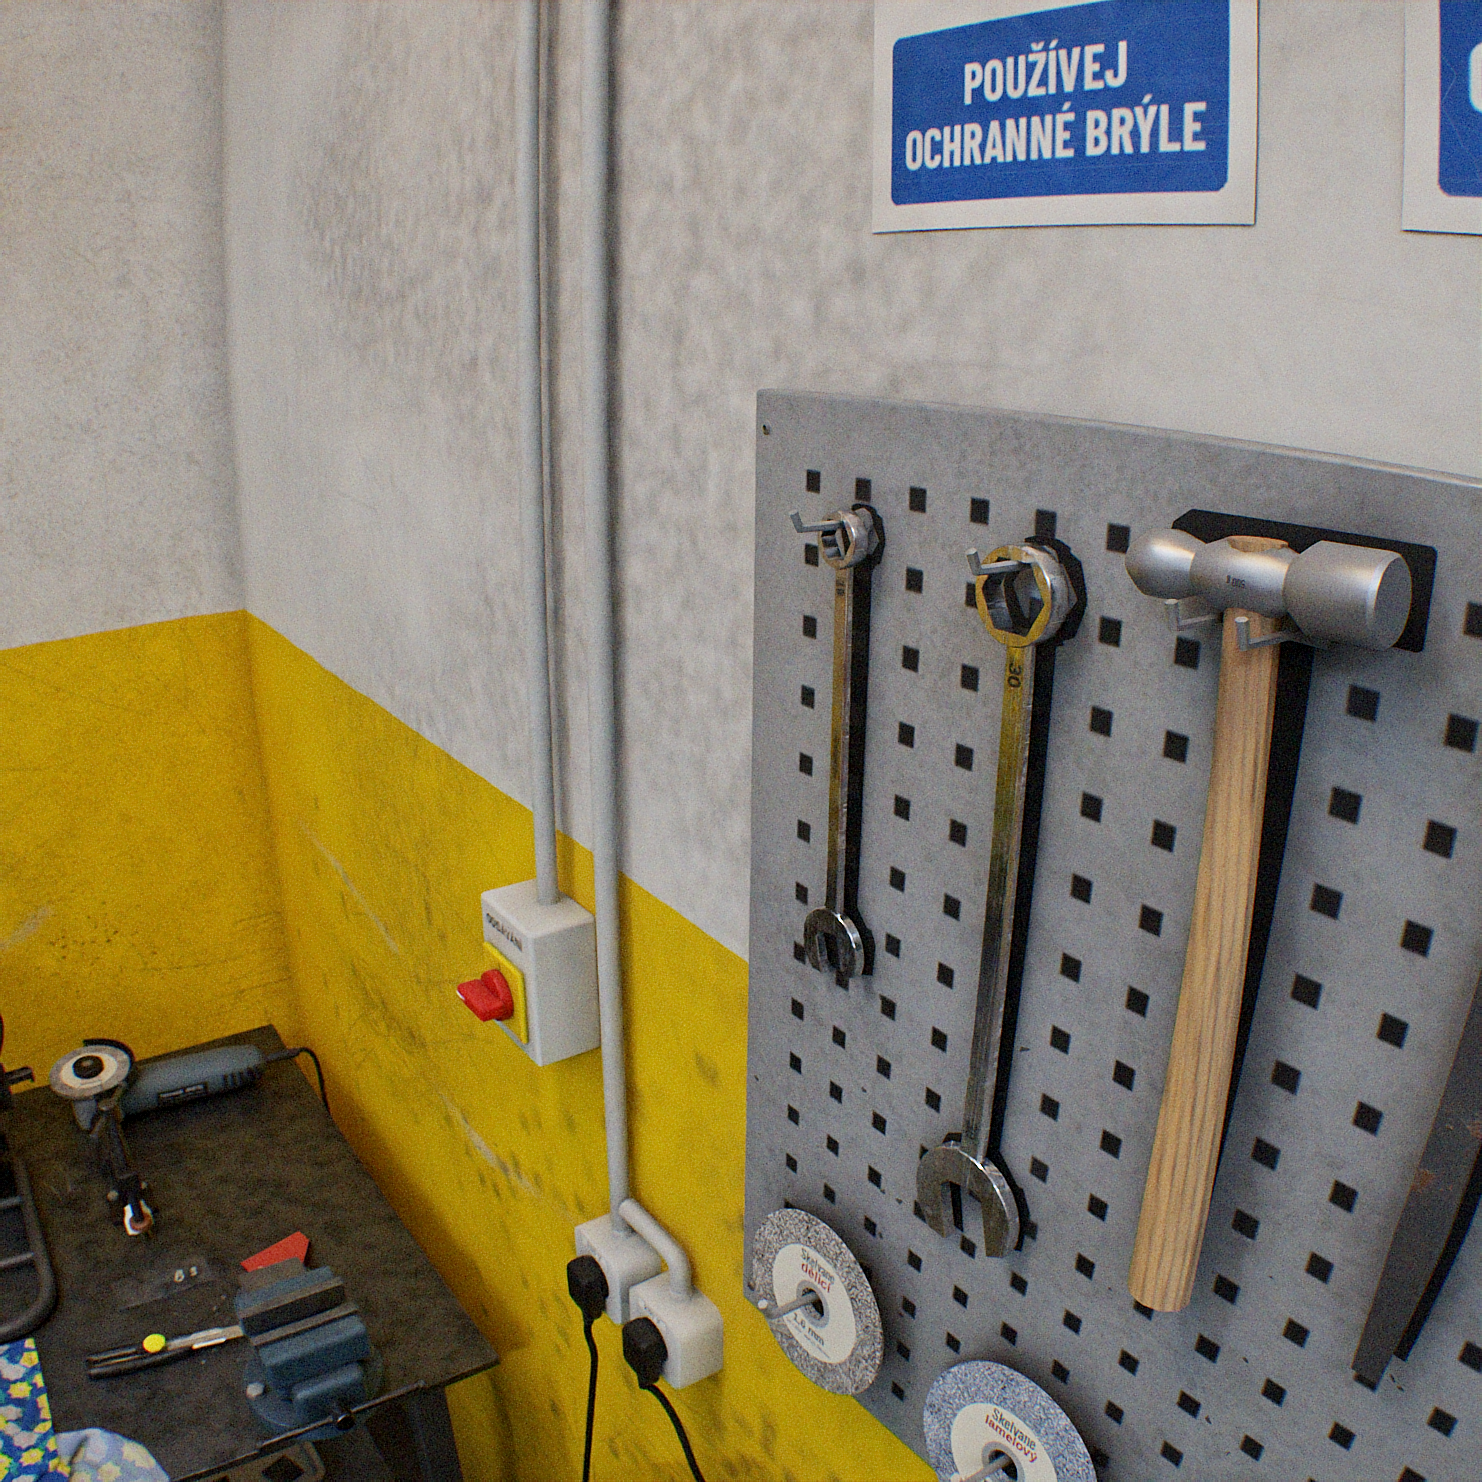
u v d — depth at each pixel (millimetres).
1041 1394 567
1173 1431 519
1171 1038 490
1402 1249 383
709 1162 875
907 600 574
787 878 699
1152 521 452
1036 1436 567
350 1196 1440
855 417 577
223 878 1827
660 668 797
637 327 742
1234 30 381
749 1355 888
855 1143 693
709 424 701
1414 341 362
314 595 1413
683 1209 926
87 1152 1475
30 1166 1434
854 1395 747
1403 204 350
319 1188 1450
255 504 1582
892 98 528
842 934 644
